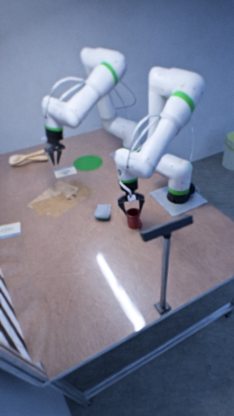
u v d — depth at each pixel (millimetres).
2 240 1392
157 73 1161
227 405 1626
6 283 1220
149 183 1730
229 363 1790
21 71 1817
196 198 1620
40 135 2175
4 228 1445
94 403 1623
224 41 2469
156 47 2182
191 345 1867
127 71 2191
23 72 1826
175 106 1093
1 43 1662
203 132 3140
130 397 1648
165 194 1641
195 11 2148
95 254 1339
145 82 2338
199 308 2054
